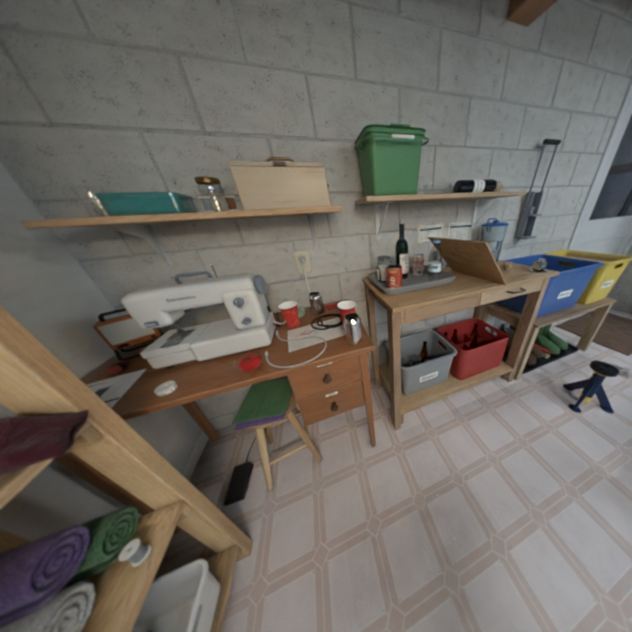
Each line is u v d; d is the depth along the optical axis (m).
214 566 0.632
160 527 0.462
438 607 0.613
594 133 1.270
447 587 0.645
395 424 1.099
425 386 1.200
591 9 0.955
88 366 0.670
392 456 1.007
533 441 1.030
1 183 0.560
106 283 0.751
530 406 1.211
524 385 1.356
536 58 0.960
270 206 0.659
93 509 0.608
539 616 0.590
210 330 0.709
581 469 0.909
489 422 1.136
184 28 0.582
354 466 0.976
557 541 0.719
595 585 0.632
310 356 0.665
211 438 1.120
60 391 0.326
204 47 0.608
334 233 0.965
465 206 1.160
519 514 0.788
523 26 0.883
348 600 0.635
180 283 0.619
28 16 0.497
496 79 0.936
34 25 0.505
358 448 1.052
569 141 1.228
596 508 0.790
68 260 0.677
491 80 0.930
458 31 0.814
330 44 0.700
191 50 0.602
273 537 0.772
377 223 1.012
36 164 0.589
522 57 0.936
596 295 1.358
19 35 0.502
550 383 1.358
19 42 0.506
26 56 0.517
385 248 1.091
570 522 0.760
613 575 0.646
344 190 0.903
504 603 0.613
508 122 1.041
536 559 0.685
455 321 1.551
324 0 0.654
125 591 0.382
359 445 1.065
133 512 0.459
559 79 1.042
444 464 0.960
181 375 0.618
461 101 0.921
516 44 0.903
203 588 0.511
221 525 0.619
